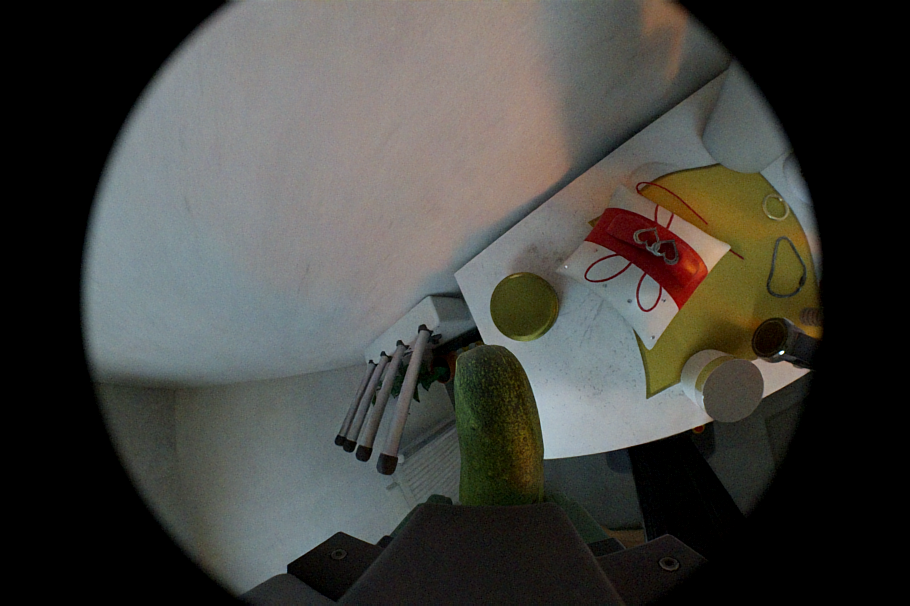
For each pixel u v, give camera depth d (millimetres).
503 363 69
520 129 138
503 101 109
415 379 332
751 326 65
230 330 215
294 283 211
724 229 84
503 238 275
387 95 85
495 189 209
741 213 68
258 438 433
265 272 168
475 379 67
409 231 226
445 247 289
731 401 56
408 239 239
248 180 85
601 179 177
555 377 213
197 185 61
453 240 280
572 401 194
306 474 482
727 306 85
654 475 276
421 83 84
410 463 739
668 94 92
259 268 159
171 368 188
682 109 87
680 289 99
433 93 93
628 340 159
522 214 278
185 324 142
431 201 194
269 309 228
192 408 295
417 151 134
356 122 93
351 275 256
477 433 58
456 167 163
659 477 259
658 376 130
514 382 64
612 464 463
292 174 103
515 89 100
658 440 373
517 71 86
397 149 126
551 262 226
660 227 106
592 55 70
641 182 142
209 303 148
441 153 143
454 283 437
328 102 73
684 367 109
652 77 77
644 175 140
